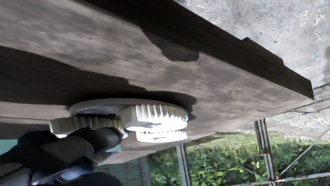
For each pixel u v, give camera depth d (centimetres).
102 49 11.4
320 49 153.2
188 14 12.9
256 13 108.6
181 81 16.3
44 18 8.9
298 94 23.8
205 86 17.9
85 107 16.0
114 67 13.2
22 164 10.9
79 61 12.1
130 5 10.1
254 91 20.7
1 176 10.2
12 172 10.5
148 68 13.9
